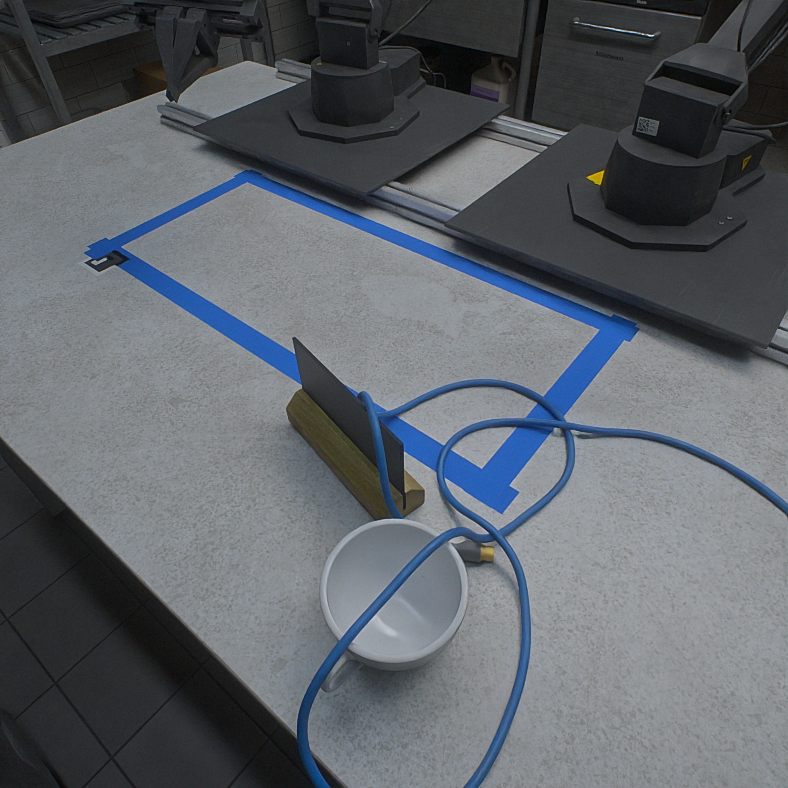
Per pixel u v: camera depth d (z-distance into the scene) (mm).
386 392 568
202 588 432
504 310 652
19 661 1152
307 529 464
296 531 463
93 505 485
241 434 535
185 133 1018
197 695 1100
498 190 772
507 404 553
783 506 462
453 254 733
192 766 1019
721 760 348
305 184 874
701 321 577
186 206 836
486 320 641
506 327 632
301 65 1168
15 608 1228
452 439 516
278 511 477
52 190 881
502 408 549
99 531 468
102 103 2315
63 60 2142
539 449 514
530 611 414
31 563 1299
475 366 590
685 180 643
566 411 544
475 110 965
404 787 343
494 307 656
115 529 469
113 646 1167
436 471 500
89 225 806
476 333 626
